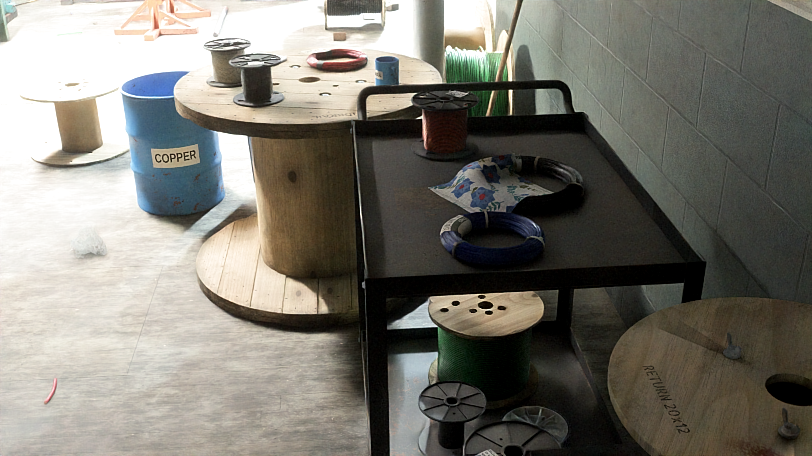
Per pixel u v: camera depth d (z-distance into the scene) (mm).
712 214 2231
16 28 6910
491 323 2251
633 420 1171
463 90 2220
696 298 1631
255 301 3040
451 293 1585
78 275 3316
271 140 2987
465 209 1896
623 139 2909
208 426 2519
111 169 4254
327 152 2982
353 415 2561
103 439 2468
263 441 2459
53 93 4231
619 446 1636
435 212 1887
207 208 3830
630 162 2850
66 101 4144
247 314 3024
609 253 1715
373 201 1940
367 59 3240
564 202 1887
